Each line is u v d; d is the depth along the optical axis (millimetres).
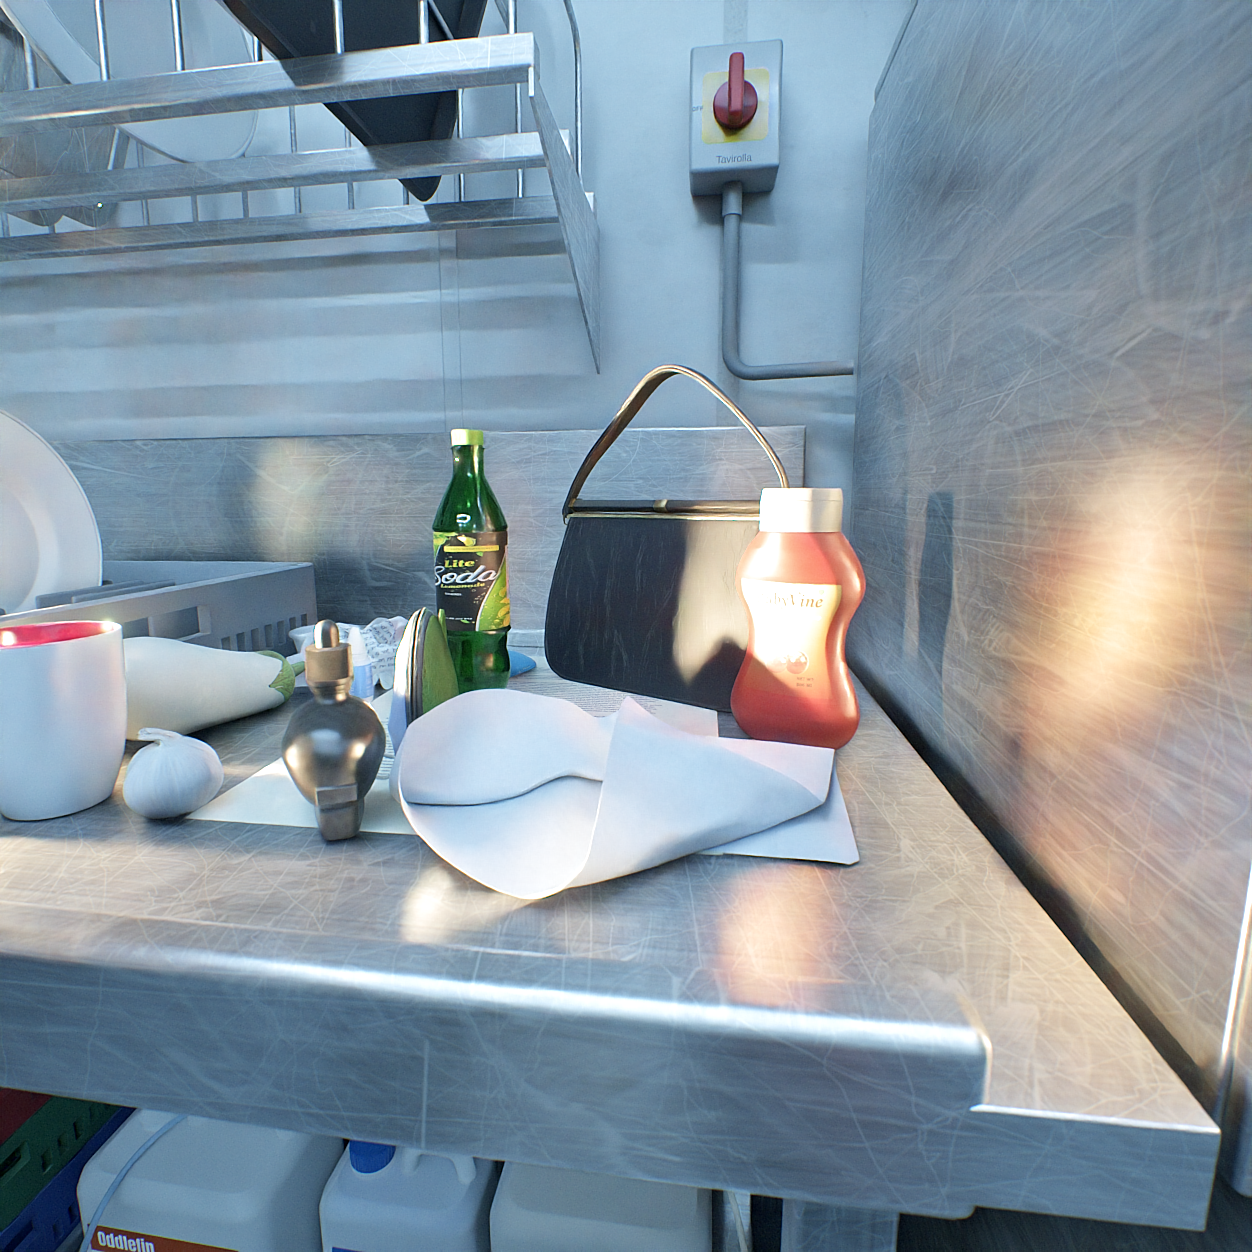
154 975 244
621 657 643
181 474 999
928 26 531
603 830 317
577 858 344
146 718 487
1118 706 273
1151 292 256
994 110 403
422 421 963
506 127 888
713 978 232
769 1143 219
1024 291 362
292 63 573
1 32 751
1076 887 301
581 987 229
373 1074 237
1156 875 247
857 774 457
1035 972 266
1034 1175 208
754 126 785
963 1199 213
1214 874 219
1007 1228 393
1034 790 341
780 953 279
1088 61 302
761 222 863
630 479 909
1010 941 285
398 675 471
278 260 957
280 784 444
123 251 950
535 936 291
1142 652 258
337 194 932
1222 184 221
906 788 434
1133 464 266
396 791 384
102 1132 919
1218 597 220
